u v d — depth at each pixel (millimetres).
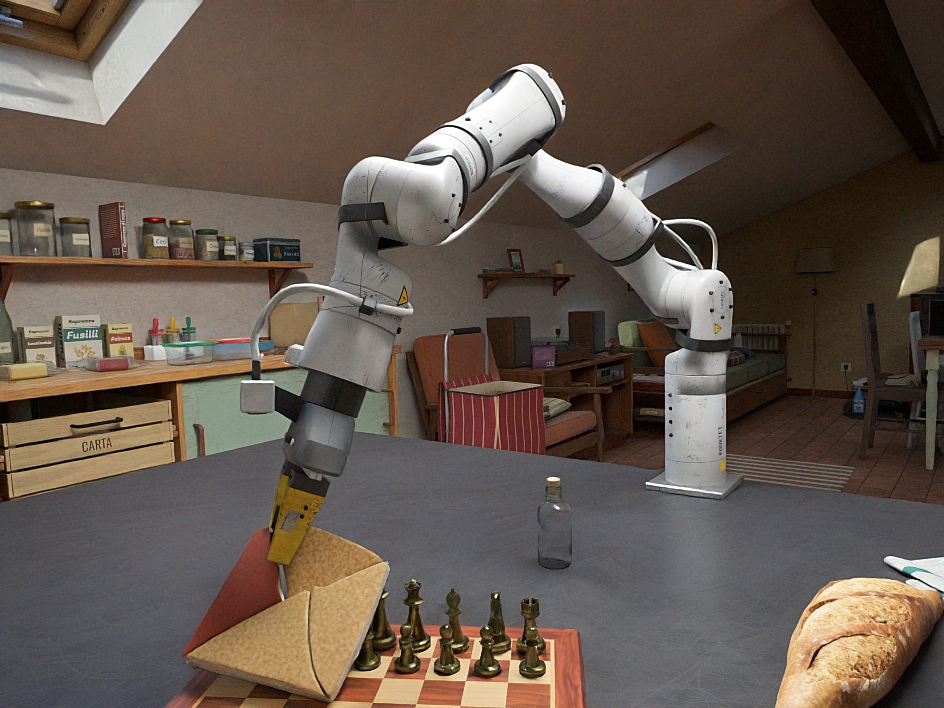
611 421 4965
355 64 2248
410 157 653
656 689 548
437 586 754
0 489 1785
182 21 1838
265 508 1055
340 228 603
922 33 3536
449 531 928
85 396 2366
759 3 2703
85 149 2228
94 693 566
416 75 2424
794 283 6720
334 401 577
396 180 595
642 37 2669
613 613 679
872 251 6300
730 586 733
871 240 6297
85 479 1899
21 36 1984
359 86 2377
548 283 4837
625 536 890
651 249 1002
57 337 2294
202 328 2749
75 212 2359
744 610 677
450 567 806
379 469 1273
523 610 550
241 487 1178
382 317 587
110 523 1004
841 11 2616
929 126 4973
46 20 2036
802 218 6626
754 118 3971
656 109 3392
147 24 1941
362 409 2756
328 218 3243
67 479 1862
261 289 2962
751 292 6969
